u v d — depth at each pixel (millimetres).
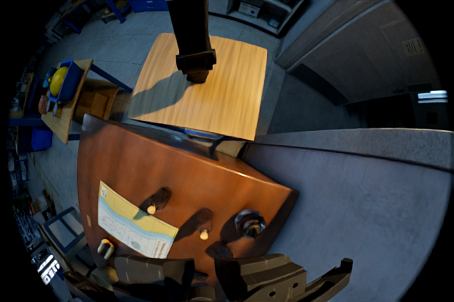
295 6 615
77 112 610
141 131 458
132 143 293
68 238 463
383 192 126
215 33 1089
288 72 1225
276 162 623
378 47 262
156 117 318
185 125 332
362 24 214
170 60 304
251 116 353
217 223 346
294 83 1267
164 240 326
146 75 298
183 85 319
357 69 616
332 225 224
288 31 1038
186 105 327
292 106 1288
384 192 124
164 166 312
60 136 377
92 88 759
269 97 1244
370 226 127
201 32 138
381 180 139
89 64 373
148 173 307
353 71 671
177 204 326
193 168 323
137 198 308
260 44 1169
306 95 1301
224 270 68
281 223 378
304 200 359
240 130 353
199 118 335
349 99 1072
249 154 1083
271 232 376
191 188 327
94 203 282
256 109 353
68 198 946
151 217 314
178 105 323
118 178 294
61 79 215
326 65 826
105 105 824
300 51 861
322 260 193
